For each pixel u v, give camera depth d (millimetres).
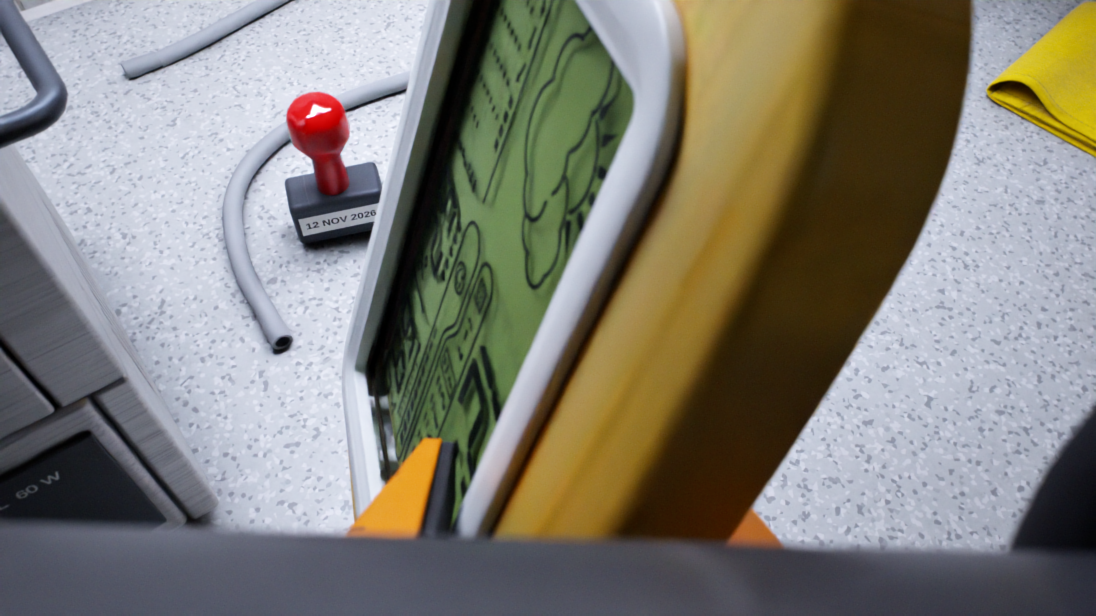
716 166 69
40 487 261
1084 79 512
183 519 325
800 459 364
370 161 464
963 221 451
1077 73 511
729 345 70
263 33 528
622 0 79
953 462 365
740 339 70
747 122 66
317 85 500
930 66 64
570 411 88
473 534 108
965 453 368
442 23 140
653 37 73
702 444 77
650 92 73
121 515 296
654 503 81
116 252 420
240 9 526
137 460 286
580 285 84
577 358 88
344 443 361
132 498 293
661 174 74
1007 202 460
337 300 407
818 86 61
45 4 531
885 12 62
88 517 285
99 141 466
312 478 351
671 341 74
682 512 83
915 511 351
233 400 372
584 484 87
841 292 70
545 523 94
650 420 78
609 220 79
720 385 73
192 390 375
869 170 64
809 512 349
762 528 104
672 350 74
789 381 75
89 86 493
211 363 383
